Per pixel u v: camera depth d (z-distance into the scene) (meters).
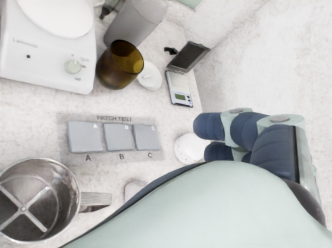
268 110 0.819
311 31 0.741
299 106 0.749
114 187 0.511
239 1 0.823
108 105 0.572
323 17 0.721
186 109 0.721
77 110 0.524
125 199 0.494
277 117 0.081
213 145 0.119
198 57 0.719
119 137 0.541
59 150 0.475
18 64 0.450
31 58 0.461
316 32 0.731
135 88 0.636
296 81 0.761
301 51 0.757
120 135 0.544
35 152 0.450
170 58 0.759
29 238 0.402
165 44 0.768
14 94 0.464
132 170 0.549
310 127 0.723
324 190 0.687
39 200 0.418
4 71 0.443
